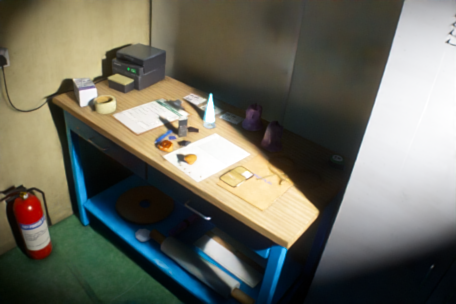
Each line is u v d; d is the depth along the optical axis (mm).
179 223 2234
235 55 1979
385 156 1087
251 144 1681
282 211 1339
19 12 1630
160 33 2262
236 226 1395
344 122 1736
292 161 1602
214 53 2062
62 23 1839
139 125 1715
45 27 1773
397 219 1138
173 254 1944
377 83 1563
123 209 2255
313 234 2121
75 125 1891
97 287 2020
